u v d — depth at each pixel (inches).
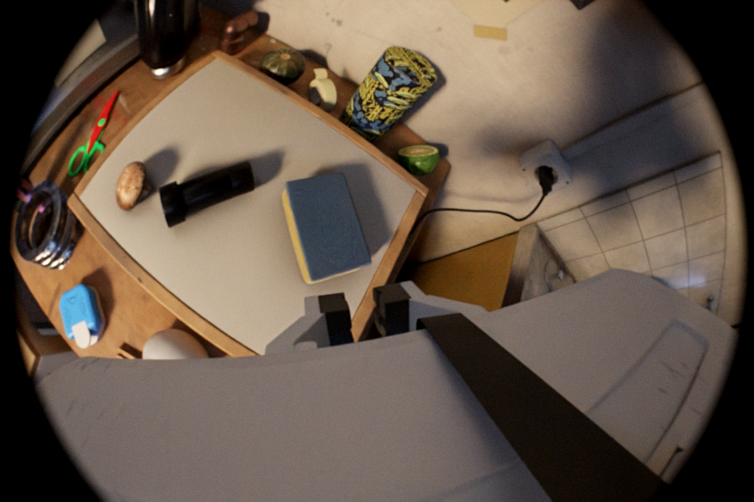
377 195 12.90
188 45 9.40
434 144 18.81
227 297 9.04
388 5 10.72
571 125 11.84
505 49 10.37
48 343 5.23
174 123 8.79
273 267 10.11
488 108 14.25
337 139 12.54
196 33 11.53
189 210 8.03
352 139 12.92
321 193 10.14
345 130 12.82
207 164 9.43
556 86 10.50
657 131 7.87
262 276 9.84
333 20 12.66
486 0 8.27
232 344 8.73
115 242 6.93
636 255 14.93
